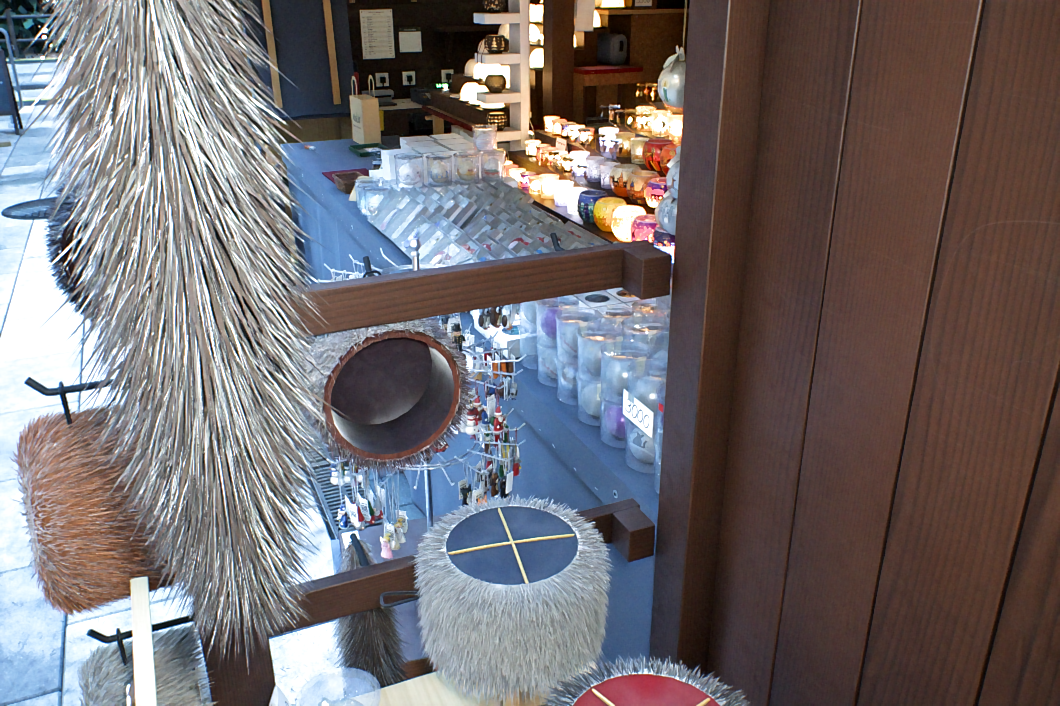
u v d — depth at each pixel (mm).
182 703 933
